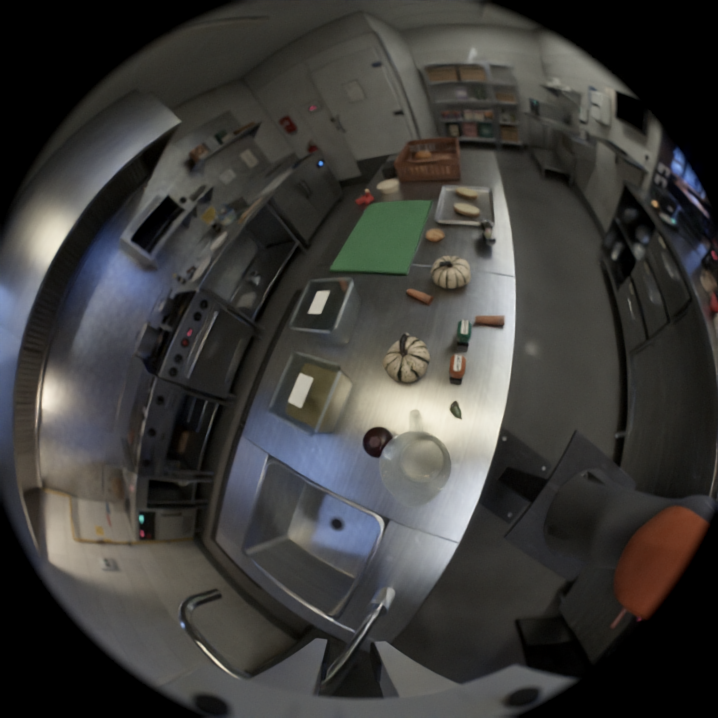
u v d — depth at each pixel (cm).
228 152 153.9
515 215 155.4
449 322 53.2
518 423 107.7
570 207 130.5
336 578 53.6
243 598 109.2
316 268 81.3
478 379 45.8
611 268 85.3
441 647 56.0
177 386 139.0
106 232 81.1
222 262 215.4
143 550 87.9
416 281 61.4
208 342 159.8
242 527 53.8
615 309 91.4
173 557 109.1
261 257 246.8
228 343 178.4
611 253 86.5
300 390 50.2
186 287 158.4
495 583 72.1
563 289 117.6
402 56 77.1
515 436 105.9
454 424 44.6
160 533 111.2
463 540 94.3
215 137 120.0
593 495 22.0
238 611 89.7
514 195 164.3
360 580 38.1
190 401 203.4
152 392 118.4
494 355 46.0
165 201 110.0
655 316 40.5
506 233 55.2
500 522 90.1
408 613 29.2
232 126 134.1
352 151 216.7
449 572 87.7
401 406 50.7
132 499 97.9
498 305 49.4
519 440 103.1
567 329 109.4
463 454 41.6
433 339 53.4
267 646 61.4
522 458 98.5
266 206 174.7
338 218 252.8
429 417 47.3
